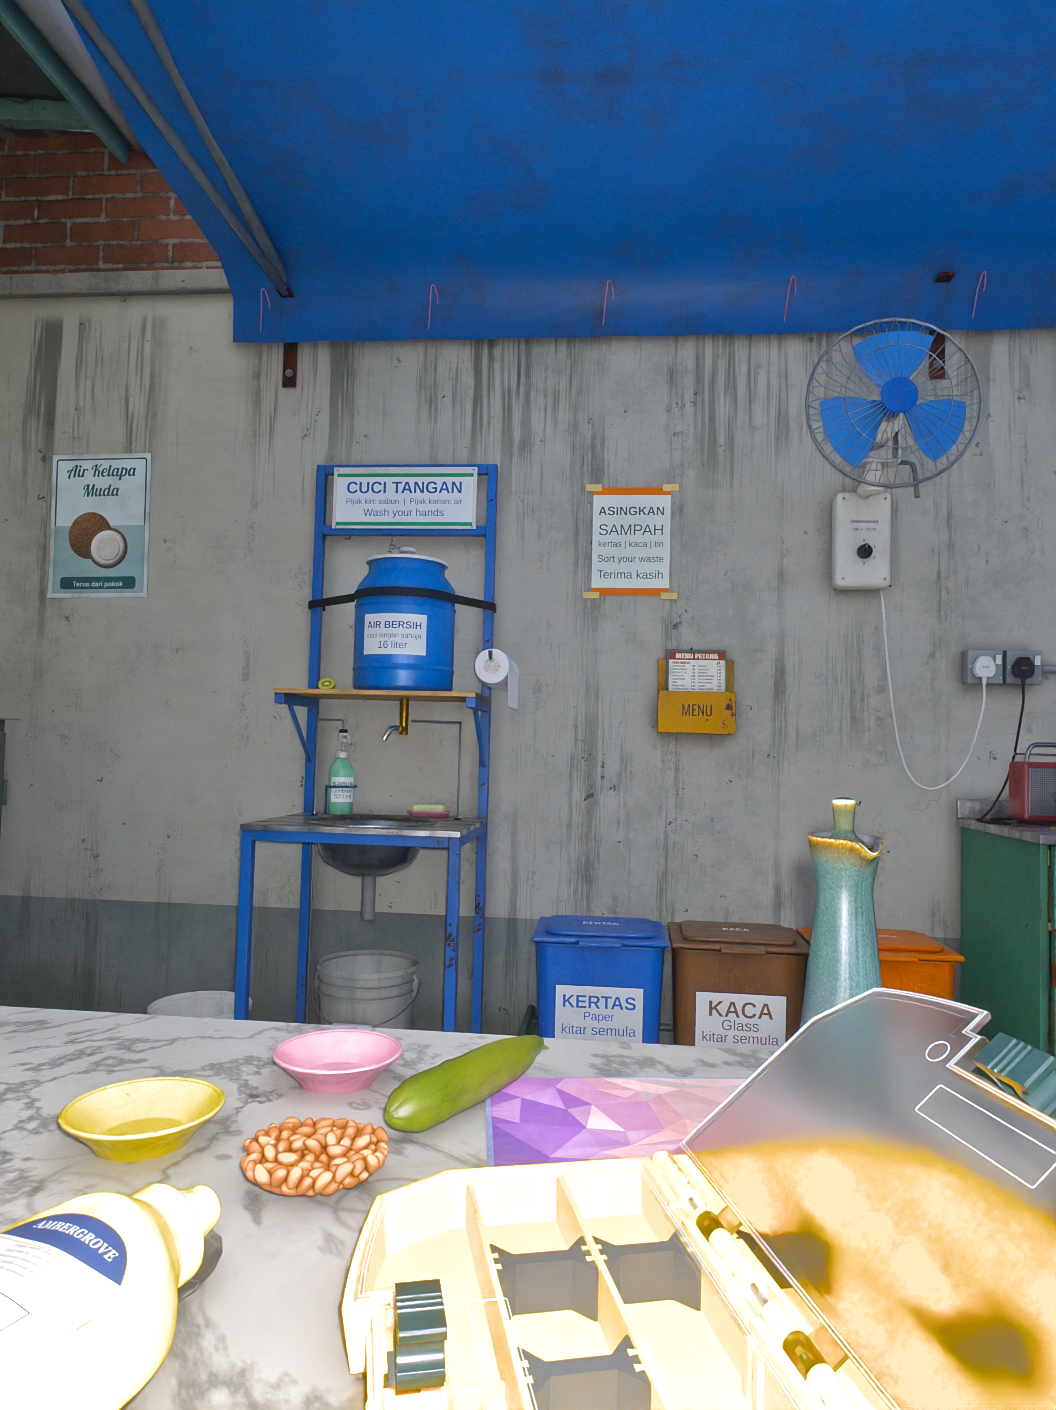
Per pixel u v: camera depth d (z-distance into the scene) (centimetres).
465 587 249.4
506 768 245.7
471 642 248.4
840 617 239.2
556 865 243.1
